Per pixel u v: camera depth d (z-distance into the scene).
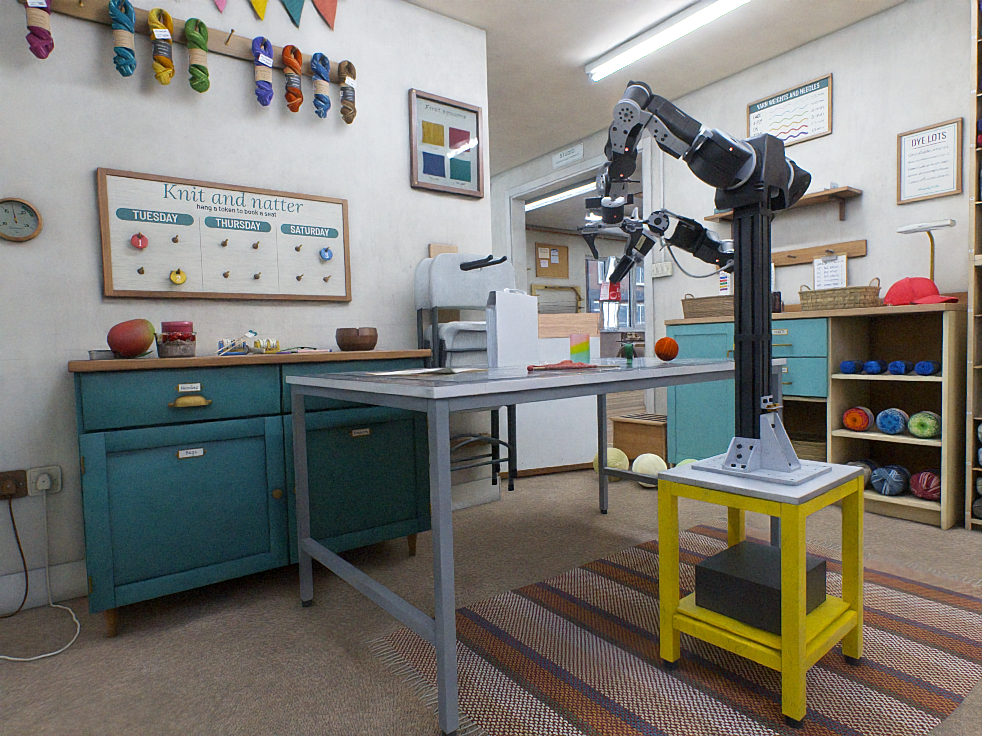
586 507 2.727
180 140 2.033
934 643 1.445
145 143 1.970
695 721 1.177
